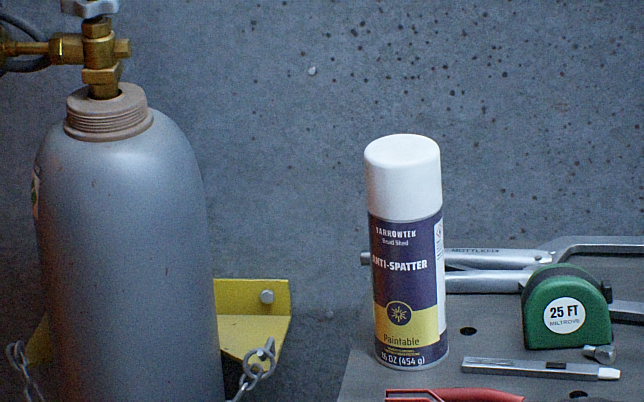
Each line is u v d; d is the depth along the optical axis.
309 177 2.097
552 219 2.075
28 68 1.950
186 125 2.091
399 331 1.658
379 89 2.037
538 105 2.017
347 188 2.096
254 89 2.059
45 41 1.927
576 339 1.685
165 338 1.971
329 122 2.063
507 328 1.728
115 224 1.902
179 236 1.939
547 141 2.034
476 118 2.035
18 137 2.130
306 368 2.210
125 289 1.933
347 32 2.013
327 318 2.175
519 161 2.050
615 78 1.991
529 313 1.673
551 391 1.630
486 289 1.782
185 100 2.078
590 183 2.049
